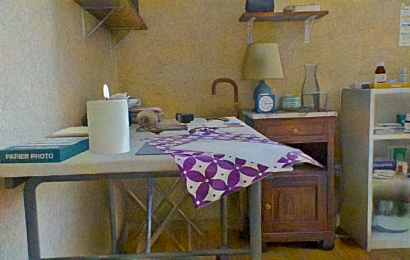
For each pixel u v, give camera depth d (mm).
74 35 1371
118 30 2088
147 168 690
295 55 2221
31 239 748
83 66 1473
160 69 2204
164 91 2220
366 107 1938
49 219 1070
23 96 929
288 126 1920
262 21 2192
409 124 1957
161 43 2187
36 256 755
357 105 2039
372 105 1897
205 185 659
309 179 1957
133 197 1686
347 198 2208
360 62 2240
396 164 2209
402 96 2248
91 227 1511
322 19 2202
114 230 1517
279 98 2248
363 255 1947
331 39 2218
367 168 1949
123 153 759
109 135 747
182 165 677
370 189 1949
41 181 738
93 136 753
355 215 2111
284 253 1988
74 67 1355
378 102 2247
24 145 737
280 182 1954
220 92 2232
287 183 1956
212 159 686
